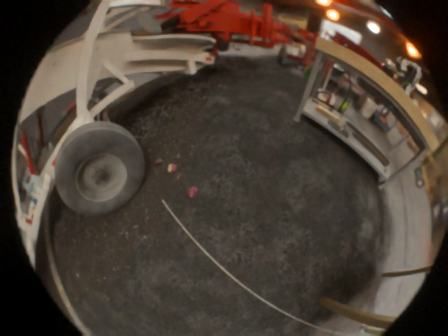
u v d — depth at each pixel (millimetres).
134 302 463
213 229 813
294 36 2170
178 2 528
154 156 1120
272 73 2229
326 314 400
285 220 832
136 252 691
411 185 839
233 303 555
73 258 470
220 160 1086
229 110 1448
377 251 571
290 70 2492
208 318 484
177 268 670
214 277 653
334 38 1318
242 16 1134
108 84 1157
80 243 601
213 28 1124
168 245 748
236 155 1110
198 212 871
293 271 647
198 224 829
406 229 539
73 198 395
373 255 565
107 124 500
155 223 813
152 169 1046
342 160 1087
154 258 685
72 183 376
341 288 500
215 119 1363
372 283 410
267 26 1374
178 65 1182
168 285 596
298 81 2087
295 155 1110
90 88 520
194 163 1075
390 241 567
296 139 1213
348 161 1082
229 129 1275
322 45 569
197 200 915
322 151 1140
